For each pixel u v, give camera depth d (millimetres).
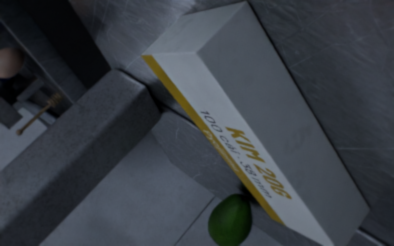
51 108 938
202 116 265
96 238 804
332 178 269
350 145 248
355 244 382
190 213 782
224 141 273
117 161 490
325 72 209
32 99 972
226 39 205
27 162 440
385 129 211
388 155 228
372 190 274
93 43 1169
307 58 211
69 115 466
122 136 473
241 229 535
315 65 211
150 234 778
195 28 227
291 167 245
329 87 217
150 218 798
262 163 253
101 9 377
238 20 207
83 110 465
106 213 831
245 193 534
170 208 799
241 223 532
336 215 277
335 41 186
